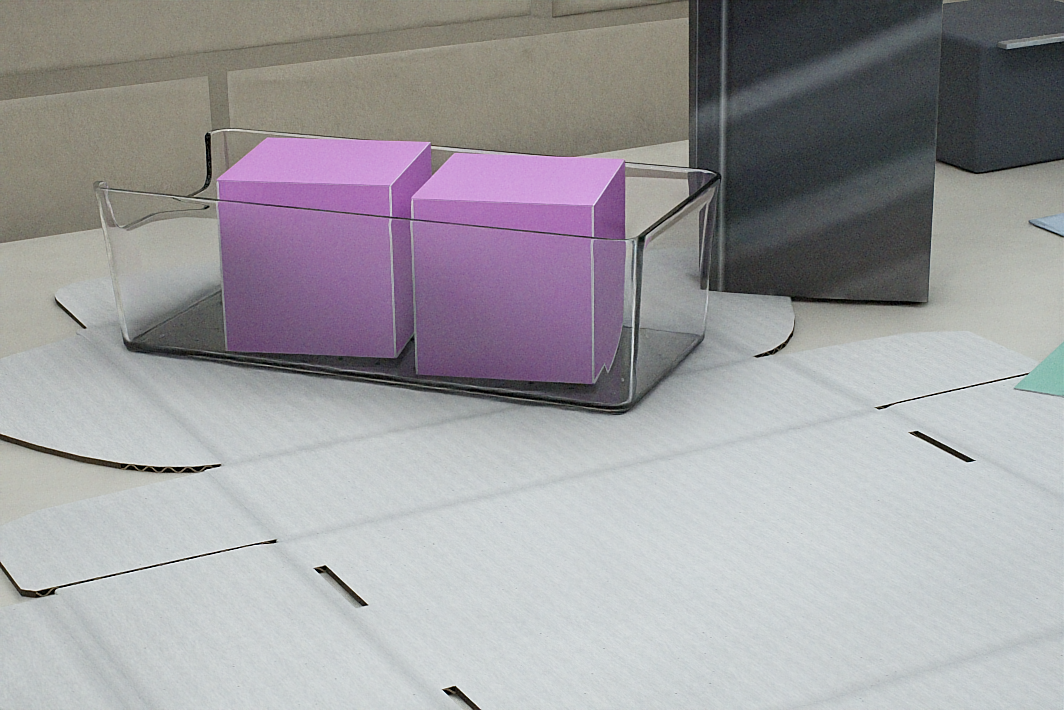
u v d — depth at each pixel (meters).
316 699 0.692
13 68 1.185
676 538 0.800
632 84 1.366
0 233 1.206
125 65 1.214
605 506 0.829
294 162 0.986
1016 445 0.878
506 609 0.749
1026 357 0.974
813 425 0.903
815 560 0.781
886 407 0.924
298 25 1.253
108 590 0.768
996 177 1.265
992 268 1.105
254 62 1.248
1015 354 0.977
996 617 0.737
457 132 1.319
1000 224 1.177
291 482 0.856
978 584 0.760
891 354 0.980
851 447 0.879
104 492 0.857
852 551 0.787
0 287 1.105
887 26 1.007
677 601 0.752
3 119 1.189
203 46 1.231
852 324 1.029
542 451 0.881
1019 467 0.857
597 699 0.689
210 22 1.229
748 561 0.781
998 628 0.729
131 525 0.820
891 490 0.838
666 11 1.363
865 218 1.038
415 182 0.991
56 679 0.707
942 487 0.840
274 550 0.798
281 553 0.795
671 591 0.760
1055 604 0.745
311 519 0.822
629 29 1.354
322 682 0.702
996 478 0.847
